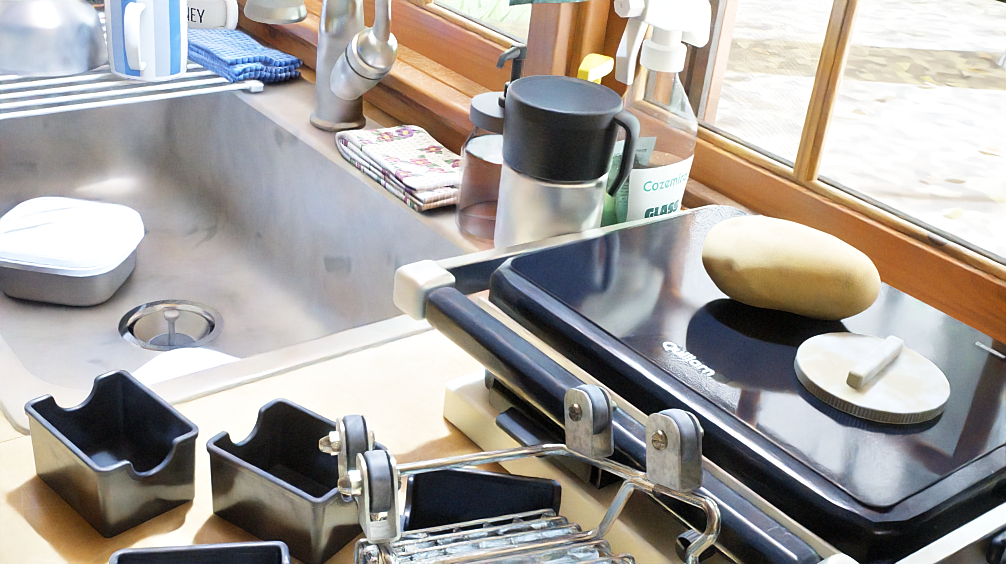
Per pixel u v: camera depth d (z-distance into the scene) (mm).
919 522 575
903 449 616
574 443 581
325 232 1260
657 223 841
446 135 1260
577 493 717
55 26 1296
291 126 1282
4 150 1468
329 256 1262
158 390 809
